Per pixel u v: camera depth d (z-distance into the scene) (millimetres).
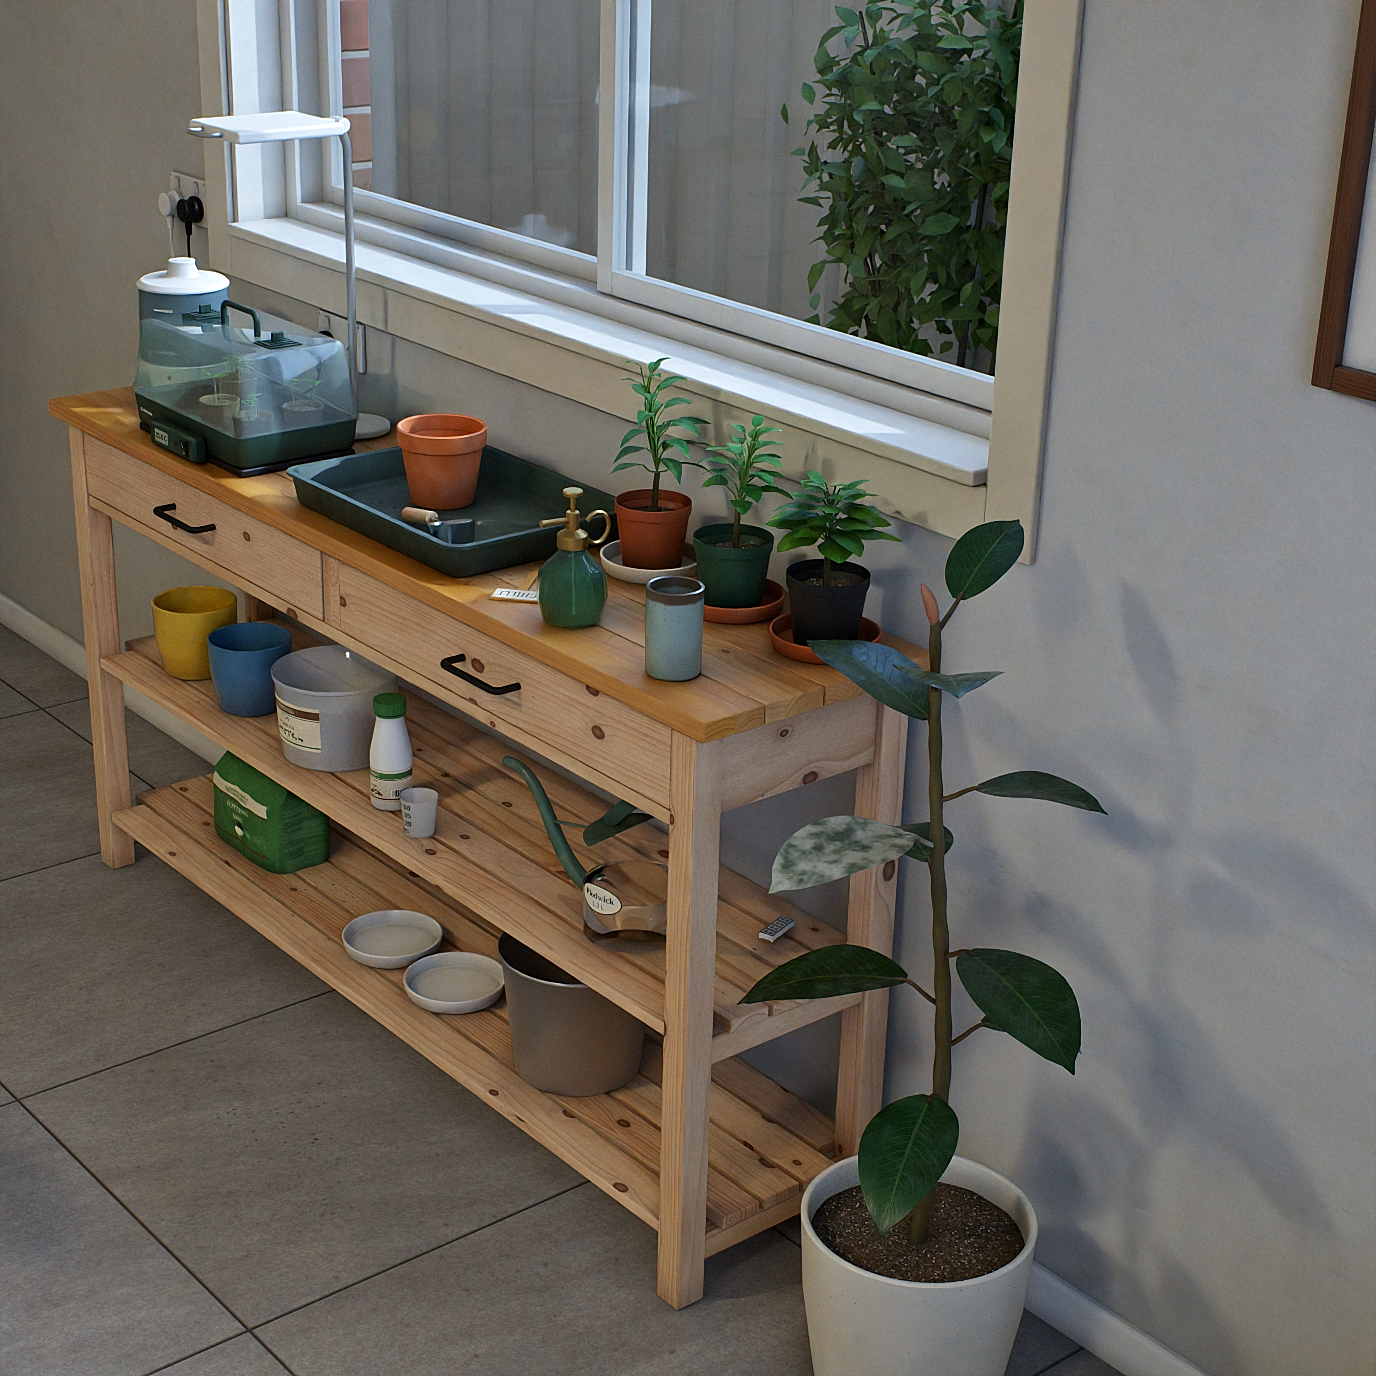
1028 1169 2647
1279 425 2147
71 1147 2937
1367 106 1974
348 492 3013
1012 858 2552
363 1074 3116
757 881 2919
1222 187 2137
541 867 2916
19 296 4243
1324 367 2066
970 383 2576
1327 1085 2280
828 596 2485
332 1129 2991
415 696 3407
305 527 2896
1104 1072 2516
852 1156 2547
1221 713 2278
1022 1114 2634
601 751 2534
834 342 2731
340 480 3013
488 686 2618
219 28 3452
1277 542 2179
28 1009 3248
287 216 3609
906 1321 2357
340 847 3523
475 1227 2804
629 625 2602
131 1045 3168
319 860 3466
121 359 3977
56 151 3991
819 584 2537
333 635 2942
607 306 3032
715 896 2486
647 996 2613
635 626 2599
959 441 2542
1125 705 2373
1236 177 2122
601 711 2516
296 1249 2753
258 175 3556
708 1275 2729
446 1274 2717
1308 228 2075
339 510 2885
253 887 3393
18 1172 2883
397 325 3254
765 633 2590
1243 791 2278
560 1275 2721
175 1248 2748
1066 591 2401
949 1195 2539
